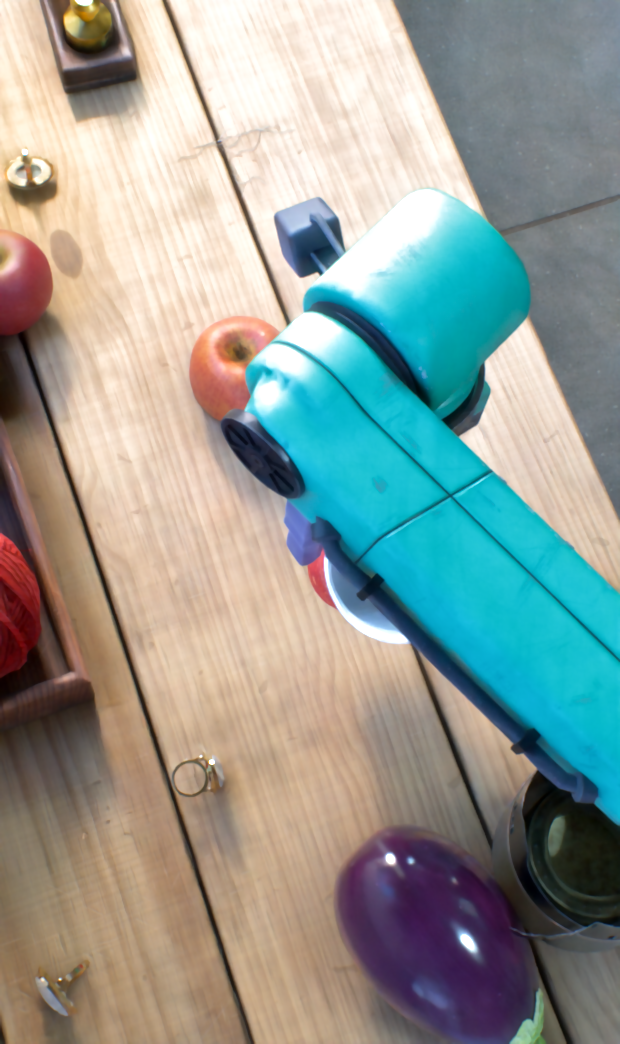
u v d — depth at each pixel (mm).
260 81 1118
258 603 992
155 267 1066
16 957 918
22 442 1022
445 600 599
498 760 966
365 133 1108
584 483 1028
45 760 955
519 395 1047
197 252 1072
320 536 626
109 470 1017
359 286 616
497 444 1034
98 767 955
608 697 599
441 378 623
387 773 960
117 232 1074
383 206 1089
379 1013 915
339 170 1097
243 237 1077
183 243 1073
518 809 863
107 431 1026
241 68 1121
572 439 1038
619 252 1976
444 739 969
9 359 1040
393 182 1096
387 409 611
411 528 602
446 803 956
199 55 1123
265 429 606
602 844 950
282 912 931
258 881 936
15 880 932
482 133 2025
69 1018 908
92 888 932
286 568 1000
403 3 2084
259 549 1004
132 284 1062
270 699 972
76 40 1084
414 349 612
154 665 976
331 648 984
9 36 1120
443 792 958
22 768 953
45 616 974
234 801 951
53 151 1092
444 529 604
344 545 633
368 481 603
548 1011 920
